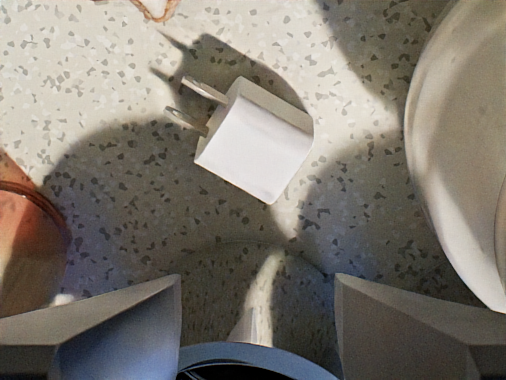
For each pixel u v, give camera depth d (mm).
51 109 303
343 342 160
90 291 321
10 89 302
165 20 287
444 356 108
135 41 293
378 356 137
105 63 296
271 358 239
